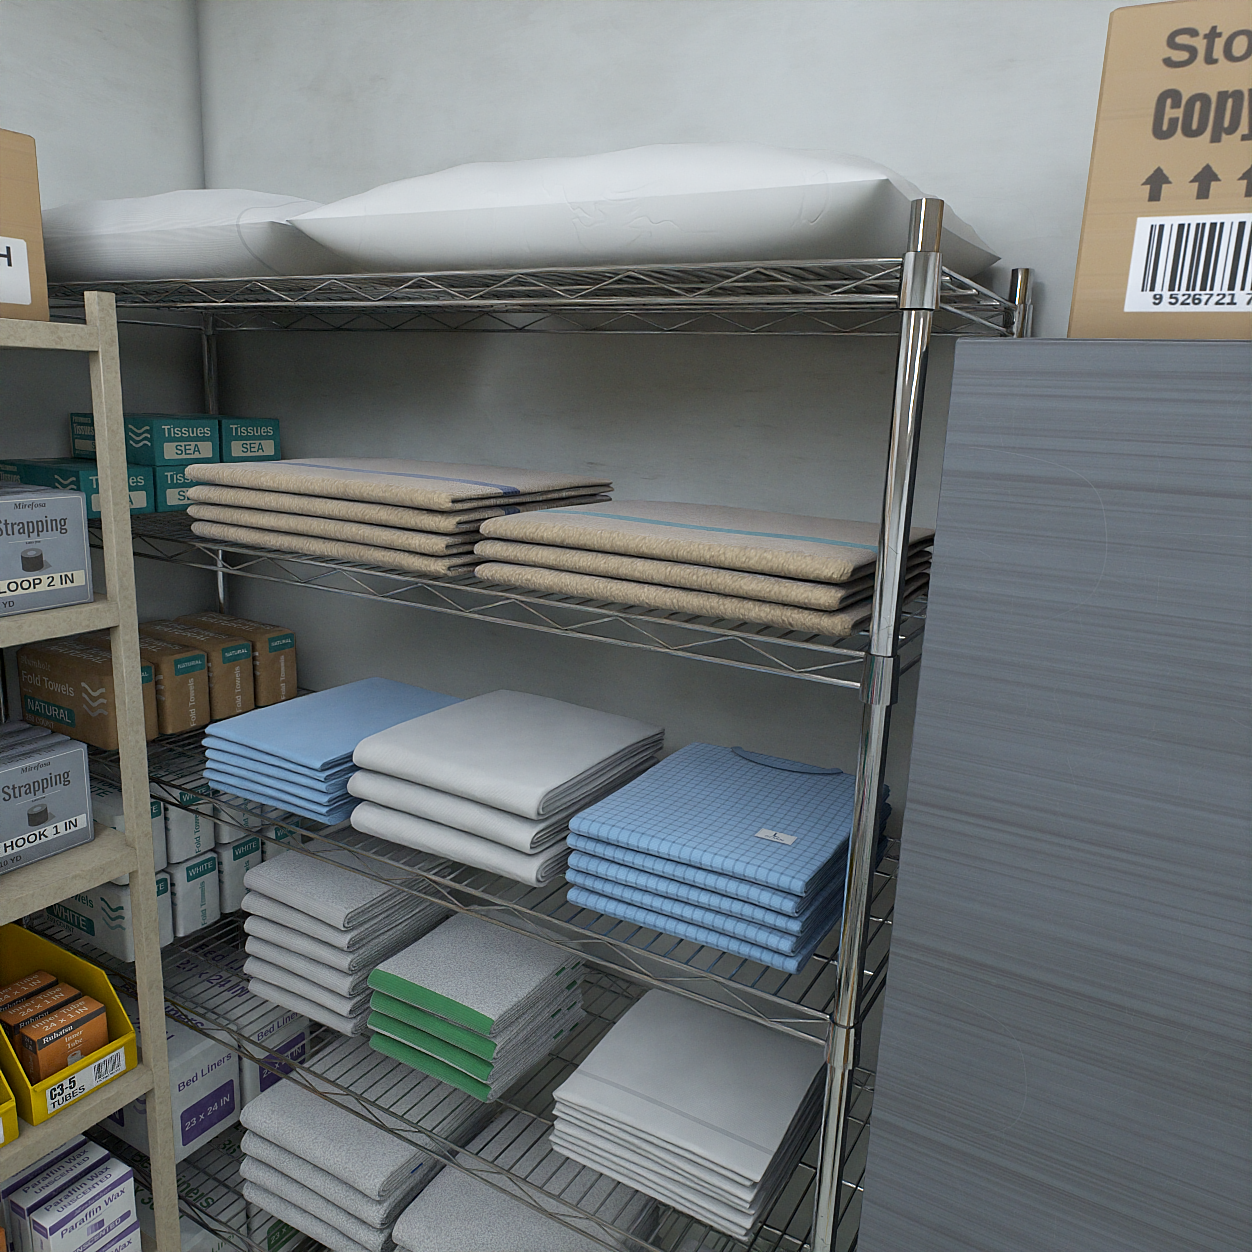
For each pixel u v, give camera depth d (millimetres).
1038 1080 836
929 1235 912
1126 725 754
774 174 818
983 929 837
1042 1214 854
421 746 1234
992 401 763
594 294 1166
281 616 1915
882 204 799
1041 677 779
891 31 1191
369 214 1034
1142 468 719
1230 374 683
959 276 879
